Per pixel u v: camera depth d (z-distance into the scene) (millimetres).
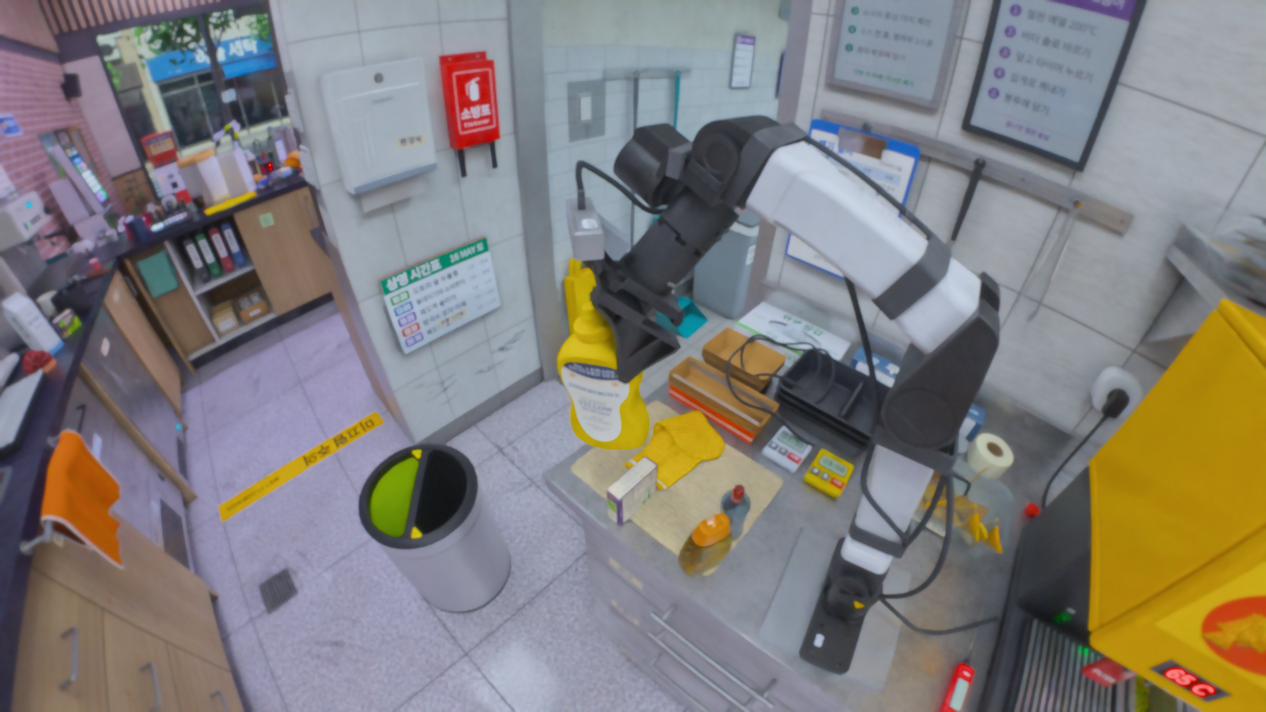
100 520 628
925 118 647
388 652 1145
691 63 1924
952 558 578
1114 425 602
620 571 751
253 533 1388
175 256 1795
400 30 977
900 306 287
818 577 560
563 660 1196
